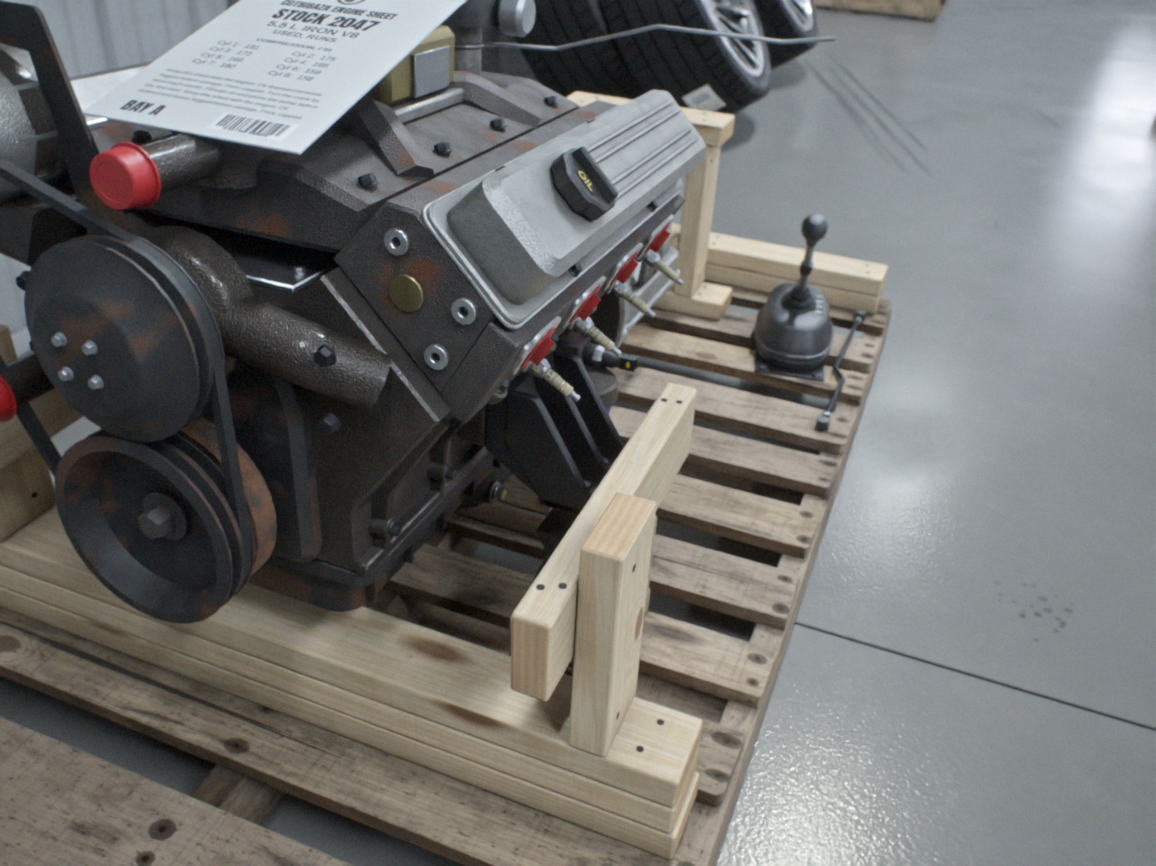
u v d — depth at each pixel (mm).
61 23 1971
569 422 1083
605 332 1348
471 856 998
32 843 988
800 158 3343
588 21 3130
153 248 763
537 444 1044
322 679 1072
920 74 4406
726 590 1340
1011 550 1654
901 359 2193
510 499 1399
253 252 930
